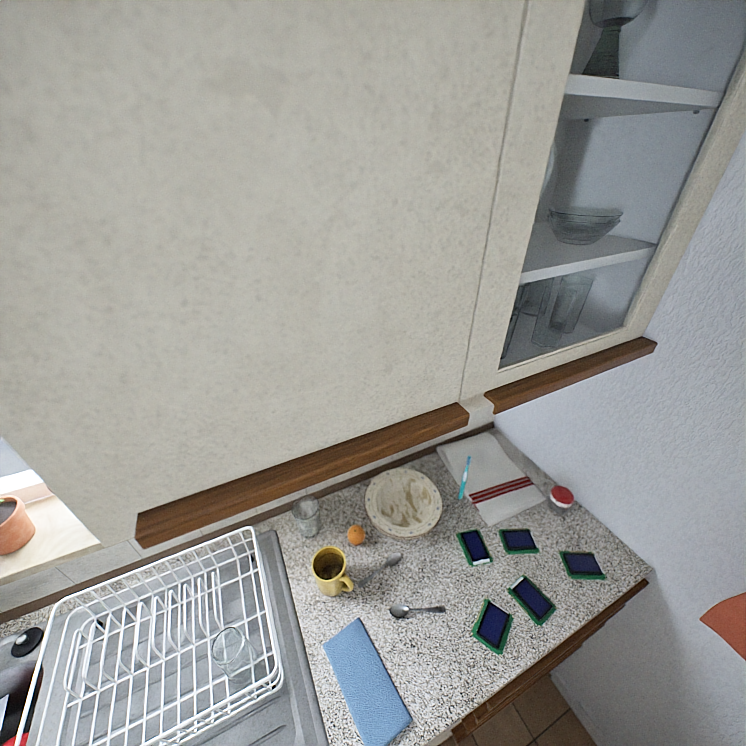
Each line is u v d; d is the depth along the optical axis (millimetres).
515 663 673
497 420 1233
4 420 270
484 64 289
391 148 293
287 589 797
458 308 429
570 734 1180
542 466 1083
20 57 181
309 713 616
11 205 210
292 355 358
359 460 449
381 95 268
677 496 728
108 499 351
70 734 597
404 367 442
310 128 259
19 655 687
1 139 194
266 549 881
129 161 224
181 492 389
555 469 1035
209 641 699
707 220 569
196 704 633
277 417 393
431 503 940
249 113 238
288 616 751
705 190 533
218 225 266
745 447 599
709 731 785
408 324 406
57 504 838
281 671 654
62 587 780
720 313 585
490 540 891
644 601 865
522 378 584
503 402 534
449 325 438
